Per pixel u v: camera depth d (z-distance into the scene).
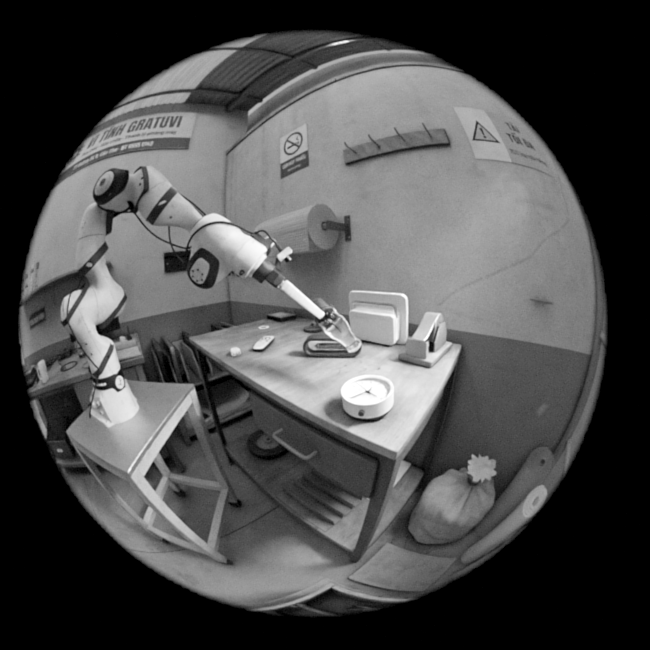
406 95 0.525
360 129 0.758
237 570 0.433
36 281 0.390
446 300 0.731
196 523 0.685
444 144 0.542
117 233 1.094
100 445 0.307
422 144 0.594
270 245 0.513
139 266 1.292
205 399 1.673
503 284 0.563
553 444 0.356
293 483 0.898
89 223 0.309
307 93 0.841
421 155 0.632
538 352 0.486
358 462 0.371
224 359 0.711
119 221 1.079
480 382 0.675
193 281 0.492
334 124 0.834
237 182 1.517
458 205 0.607
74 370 0.616
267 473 0.959
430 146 0.590
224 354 0.757
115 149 0.740
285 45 0.432
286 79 1.067
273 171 1.210
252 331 1.046
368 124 0.722
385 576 0.375
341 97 0.738
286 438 0.535
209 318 1.793
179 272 1.544
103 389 0.403
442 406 0.795
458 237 0.644
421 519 0.558
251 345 0.845
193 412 0.693
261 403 0.583
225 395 1.777
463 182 0.562
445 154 0.563
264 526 0.755
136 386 0.651
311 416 0.425
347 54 0.606
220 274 0.507
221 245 0.445
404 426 0.355
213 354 0.759
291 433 0.511
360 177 0.845
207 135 1.373
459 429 0.751
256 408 0.615
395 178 0.741
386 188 0.782
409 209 0.744
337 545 0.554
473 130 0.419
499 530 0.215
